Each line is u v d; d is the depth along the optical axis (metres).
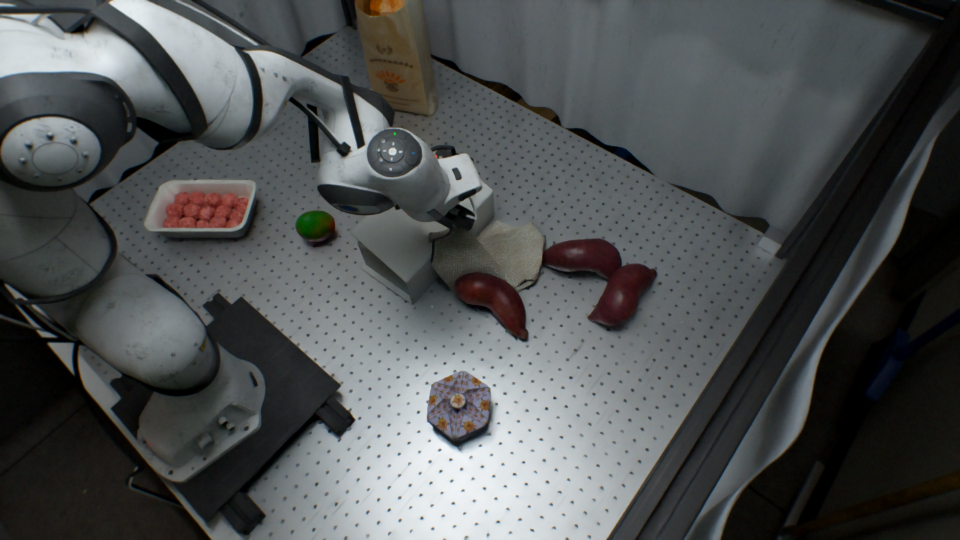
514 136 1.406
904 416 1.431
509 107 1.461
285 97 0.666
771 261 1.180
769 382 0.457
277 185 1.357
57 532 1.723
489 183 1.329
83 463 1.831
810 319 0.485
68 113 0.459
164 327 0.684
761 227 2.193
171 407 0.906
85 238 0.610
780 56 0.957
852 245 0.522
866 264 0.571
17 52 0.467
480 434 1.018
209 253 1.260
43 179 0.475
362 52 1.609
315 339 1.135
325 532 0.944
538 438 1.010
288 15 1.514
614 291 1.076
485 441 1.011
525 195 1.305
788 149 1.066
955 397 1.244
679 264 1.187
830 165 1.031
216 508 0.929
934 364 1.462
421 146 0.758
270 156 1.409
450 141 1.407
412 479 0.983
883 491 1.281
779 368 0.463
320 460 1.007
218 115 0.589
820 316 0.629
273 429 0.994
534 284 1.178
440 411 0.994
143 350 0.672
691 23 1.019
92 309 0.694
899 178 0.631
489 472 0.983
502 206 1.291
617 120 1.309
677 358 1.077
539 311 1.150
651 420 1.017
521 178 1.333
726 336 1.096
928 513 1.057
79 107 0.466
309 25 1.617
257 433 0.992
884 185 0.557
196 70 0.552
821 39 0.892
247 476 0.953
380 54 1.295
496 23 1.363
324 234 1.223
